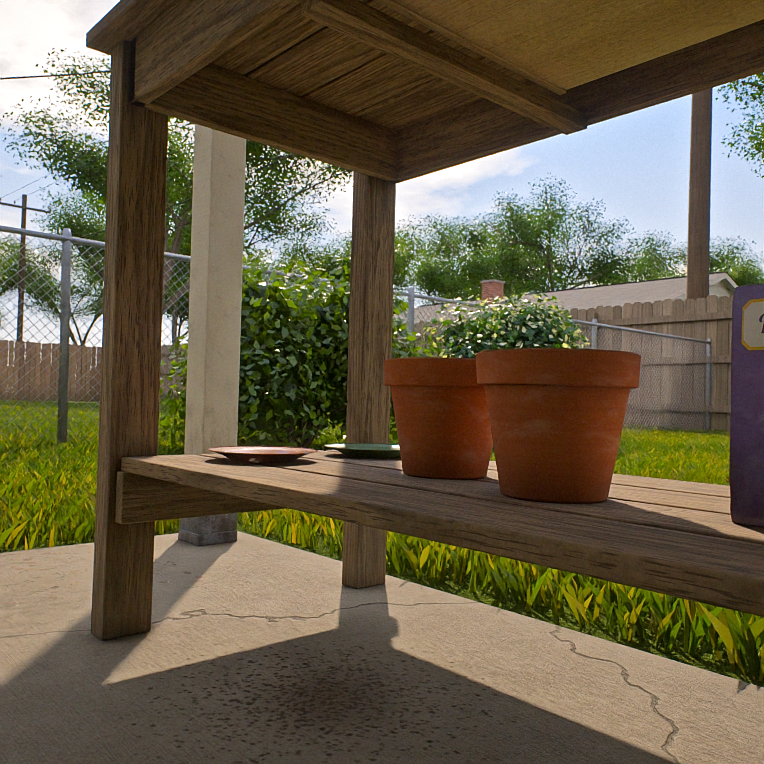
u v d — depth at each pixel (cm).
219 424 167.3
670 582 42.0
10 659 92.4
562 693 85.9
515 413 65.8
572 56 88.1
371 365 131.9
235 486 78.2
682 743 74.3
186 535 167.6
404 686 86.6
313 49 102.9
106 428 101.5
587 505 64.5
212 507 108.2
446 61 84.0
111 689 83.7
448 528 54.9
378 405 133.1
